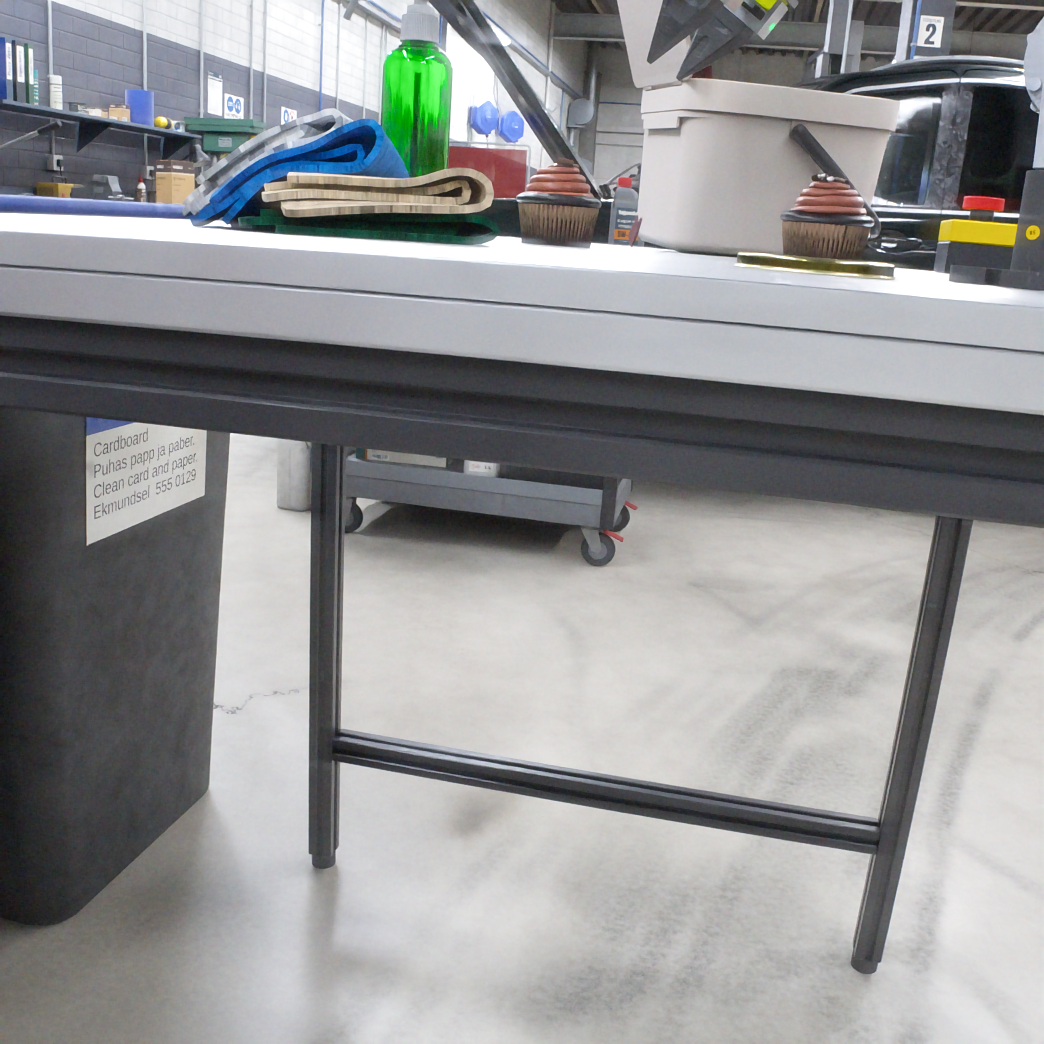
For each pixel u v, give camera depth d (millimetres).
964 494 305
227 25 7507
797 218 704
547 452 330
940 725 2083
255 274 325
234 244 324
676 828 1656
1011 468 307
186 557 1461
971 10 16426
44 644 1189
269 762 1768
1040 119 563
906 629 2614
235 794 1662
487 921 1399
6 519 1120
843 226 695
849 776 1856
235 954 1297
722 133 849
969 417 299
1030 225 573
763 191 873
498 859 1542
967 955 1383
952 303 282
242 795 1661
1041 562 3294
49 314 346
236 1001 1217
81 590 1232
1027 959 1380
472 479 2908
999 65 3539
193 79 7163
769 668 2315
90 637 1267
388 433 340
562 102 20024
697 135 853
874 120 857
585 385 322
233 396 351
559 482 2889
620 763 1851
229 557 2801
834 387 296
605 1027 1219
